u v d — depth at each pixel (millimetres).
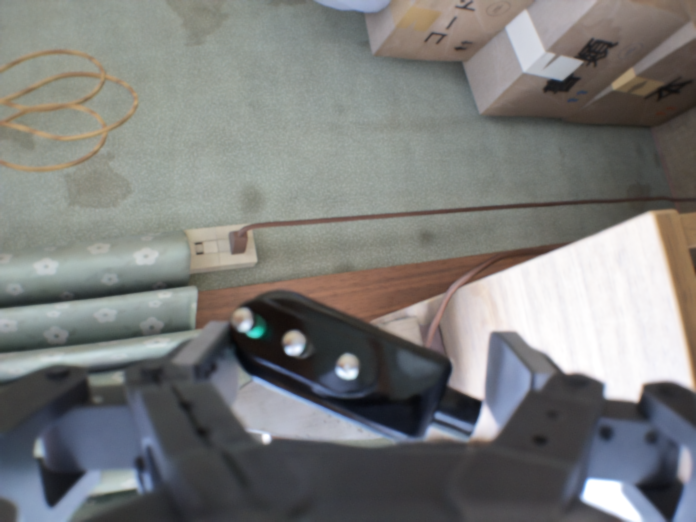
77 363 523
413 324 504
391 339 140
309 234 725
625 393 313
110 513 57
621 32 625
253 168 722
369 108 807
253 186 716
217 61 745
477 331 468
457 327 499
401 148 807
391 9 683
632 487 94
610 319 322
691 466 76
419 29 692
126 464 98
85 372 99
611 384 324
